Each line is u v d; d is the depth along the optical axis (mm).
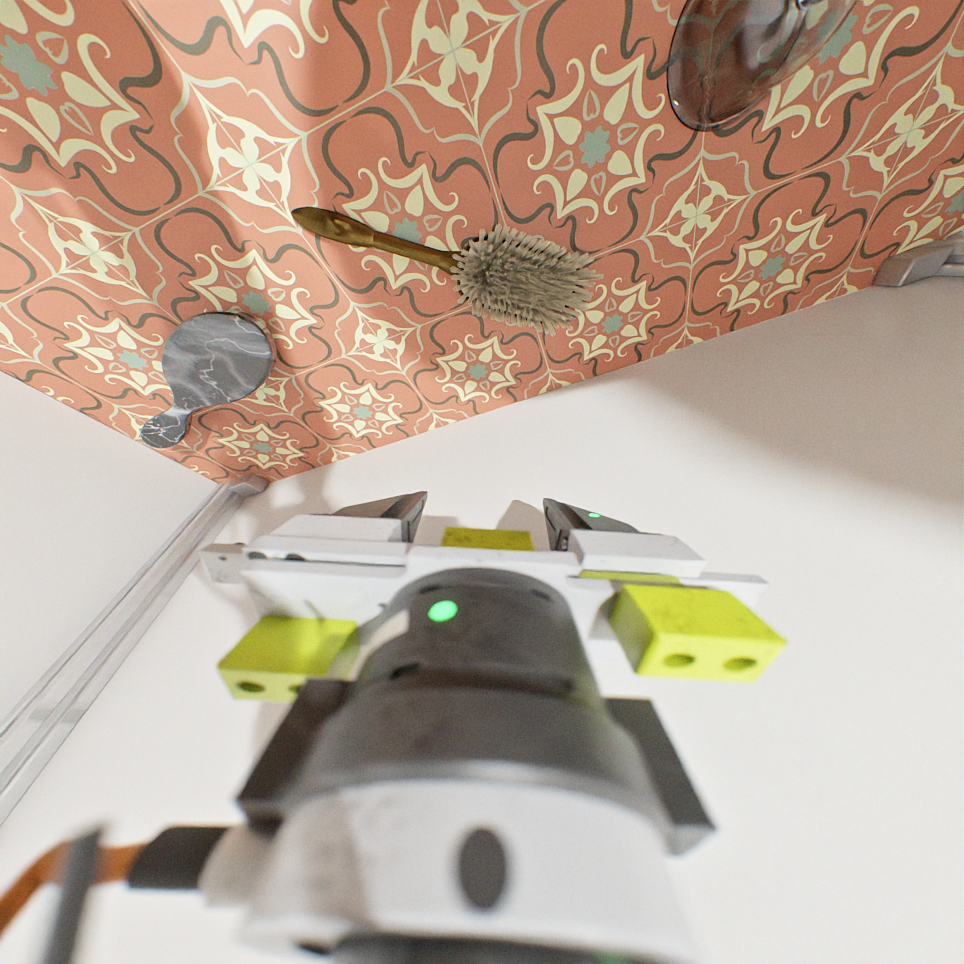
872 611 126
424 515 268
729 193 240
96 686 235
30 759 199
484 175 218
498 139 205
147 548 326
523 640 62
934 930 77
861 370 227
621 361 345
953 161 238
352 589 92
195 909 126
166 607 293
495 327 302
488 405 373
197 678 216
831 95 205
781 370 256
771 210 251
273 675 81
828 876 87
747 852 94
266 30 166
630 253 264
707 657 72
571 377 354
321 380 326
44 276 237
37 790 191
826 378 232
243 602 261
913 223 268
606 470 236
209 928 120
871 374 220
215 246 233
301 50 172
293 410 351
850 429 192
